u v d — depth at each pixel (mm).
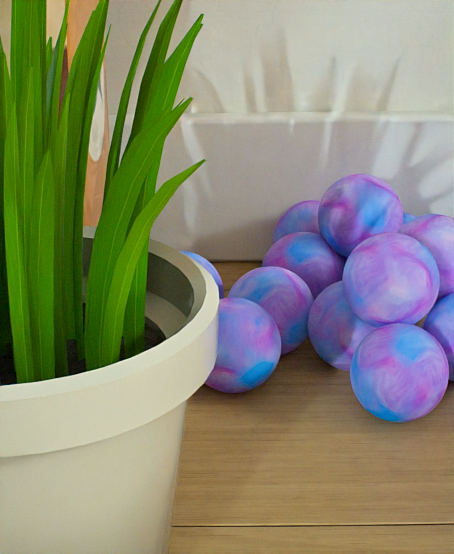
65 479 365
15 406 342
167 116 331
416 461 486
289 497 466
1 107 357
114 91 640
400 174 637
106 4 377
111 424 355
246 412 522
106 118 585
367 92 636
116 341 370
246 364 518
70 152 389
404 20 622
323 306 540
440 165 635
